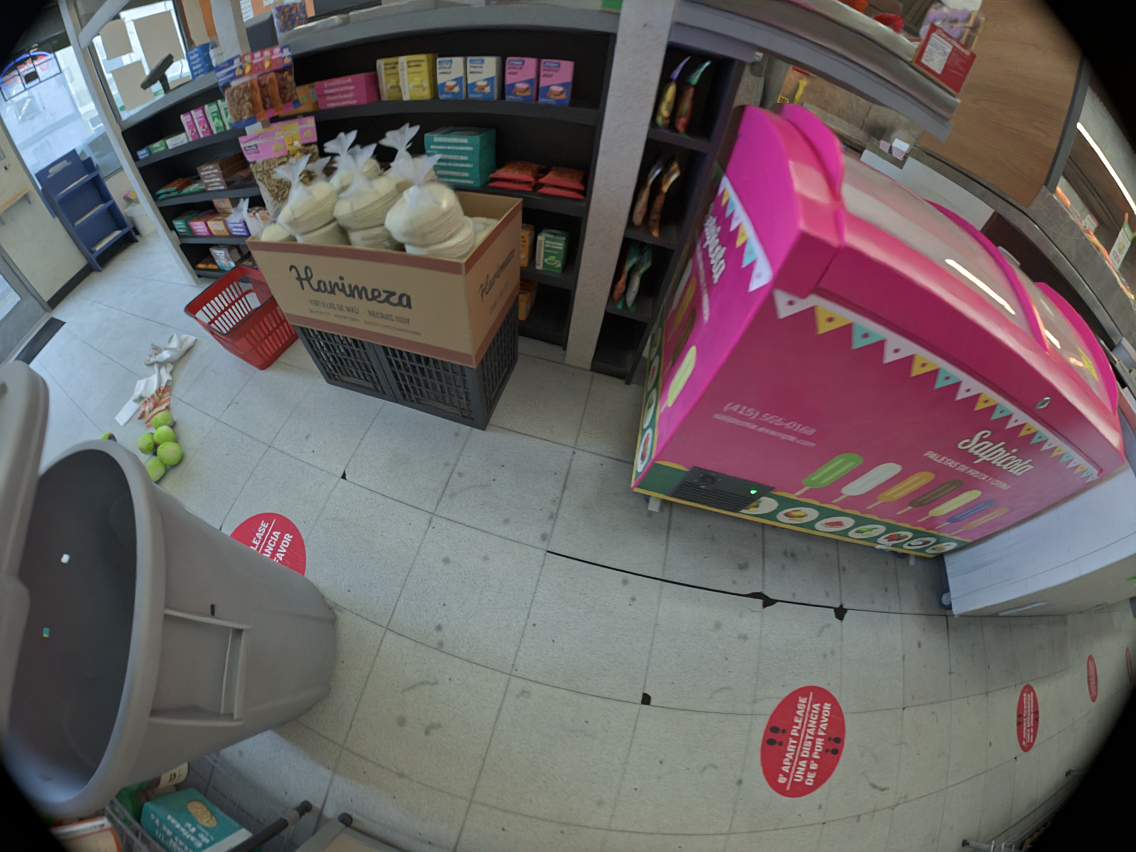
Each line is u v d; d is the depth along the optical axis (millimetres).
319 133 868
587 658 674
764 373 423
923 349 297
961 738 424
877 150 922
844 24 239
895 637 667
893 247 250
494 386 965
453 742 545
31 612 162
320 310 728
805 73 1351
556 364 1159
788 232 284
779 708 593
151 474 715
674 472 691
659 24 379
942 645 625
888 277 257
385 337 750
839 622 711
